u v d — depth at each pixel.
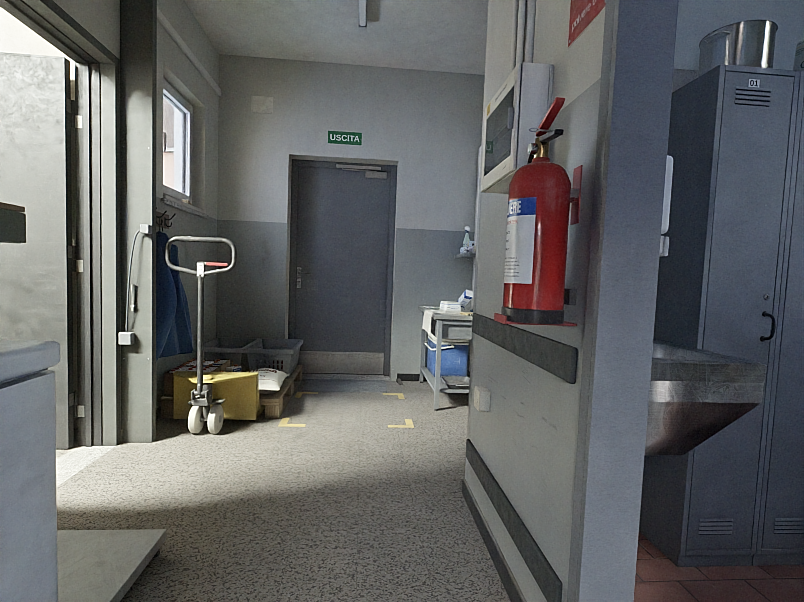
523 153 1.290
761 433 1.654
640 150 0.970
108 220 2.506
